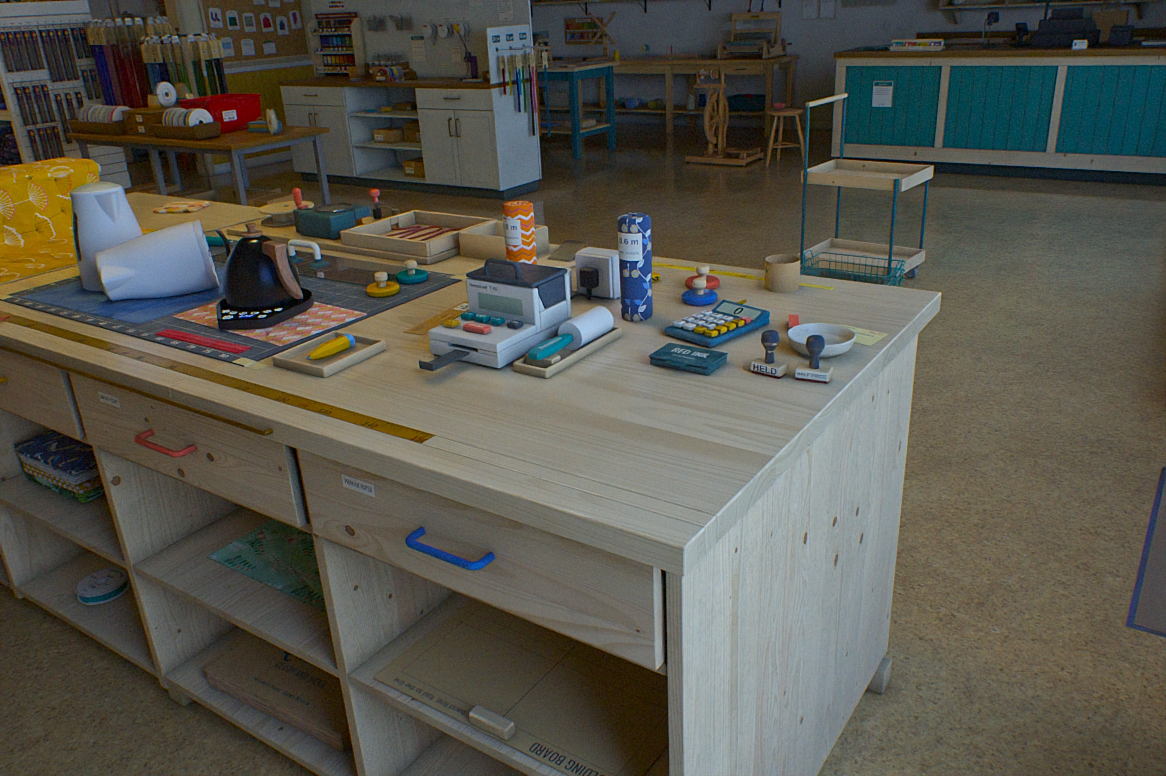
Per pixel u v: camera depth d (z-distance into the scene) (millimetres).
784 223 6262
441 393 1469
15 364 1940
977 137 7303
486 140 7252
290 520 1535
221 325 1795
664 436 1289
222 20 9064
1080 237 5572
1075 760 1894
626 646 1179
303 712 1919
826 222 6231
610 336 1642
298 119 8394
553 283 1629
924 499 2868
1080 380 3639
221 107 5916
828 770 1901
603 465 1218
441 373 1548
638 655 1172
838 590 1695
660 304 1832
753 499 1177
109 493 1942
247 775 1966
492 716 1495
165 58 6552
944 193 6881
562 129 9259
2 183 2565
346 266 2189
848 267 4785
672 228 6287
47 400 1912
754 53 9686
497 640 1705
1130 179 6848
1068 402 3460
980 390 3598
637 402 1400
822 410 1344
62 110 7109
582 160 9045
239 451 1550
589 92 11609
